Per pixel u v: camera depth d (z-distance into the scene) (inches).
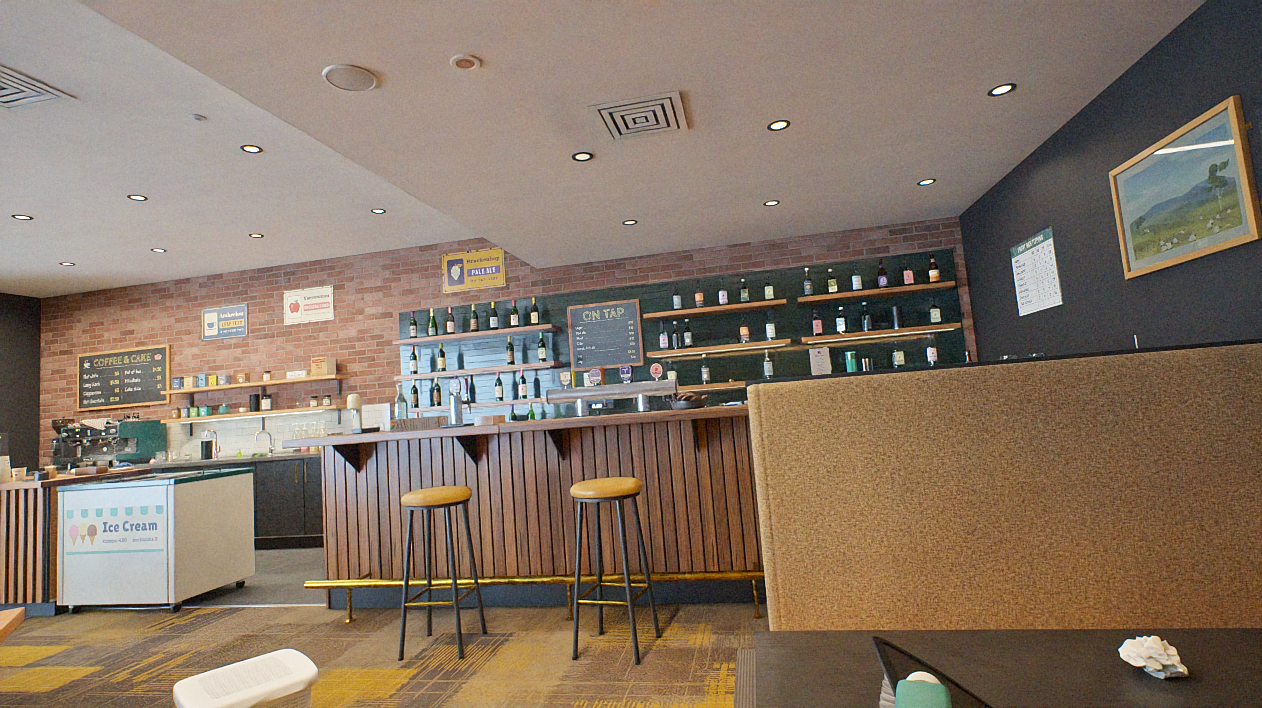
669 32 96.05
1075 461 54.17
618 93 113.62
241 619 148.86
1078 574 53.50
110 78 123.84
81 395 287.04
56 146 149.93
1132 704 28.08
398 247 259.45
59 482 168.81
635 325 236.89
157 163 163.37
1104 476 53.62
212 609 159.44
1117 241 128.03
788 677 33.38
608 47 98.79
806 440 58.94
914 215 212.66
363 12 85.82
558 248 219.45
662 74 108.22
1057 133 147.30
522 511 143.62
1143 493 52.95
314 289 267.69
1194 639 34.13
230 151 159.76
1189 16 102.62
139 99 132.23
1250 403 51.98
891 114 131.49
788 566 58.27
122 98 131.34
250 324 273.09
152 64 120.32
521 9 87.82
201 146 155.77
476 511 145.79
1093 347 140.76
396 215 219.16
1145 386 53.72
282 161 168.08
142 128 144.55
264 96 105.28
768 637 39.07
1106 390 54.30
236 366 272.90
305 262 269.93
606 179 156.27
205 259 254.94
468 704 95.67
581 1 87.10
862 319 216.97
